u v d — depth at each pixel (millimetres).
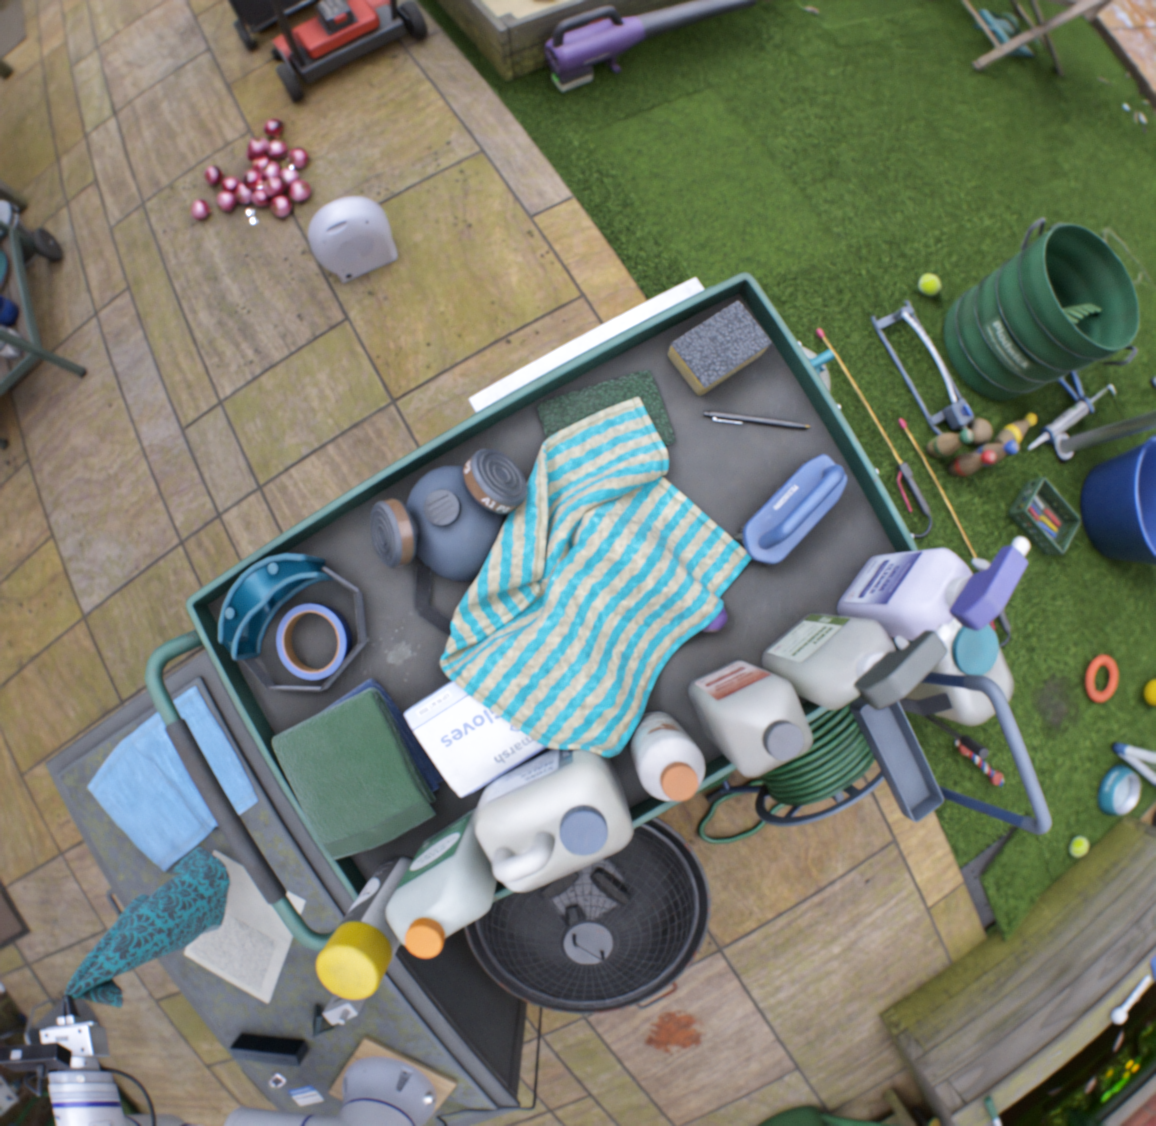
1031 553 1677
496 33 1507
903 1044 1425
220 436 1670
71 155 1713
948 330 1658
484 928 1319
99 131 1716
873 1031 1605
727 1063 1602
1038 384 1510
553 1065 1603
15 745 1632
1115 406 1689
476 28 1605
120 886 1065
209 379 1678
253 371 1677
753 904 1625
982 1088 1103
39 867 1622
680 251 1705
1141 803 1638
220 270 1690
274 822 1073
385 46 1722
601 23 1520
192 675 1099
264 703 768
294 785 712
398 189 1698
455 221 1694
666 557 718
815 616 732
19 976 1597
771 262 1703
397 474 755
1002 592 498
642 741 662
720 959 1617
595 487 728
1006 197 1722
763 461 780
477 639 739
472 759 701
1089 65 1742
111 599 1652
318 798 706
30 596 1652
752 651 771
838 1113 1591
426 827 762
